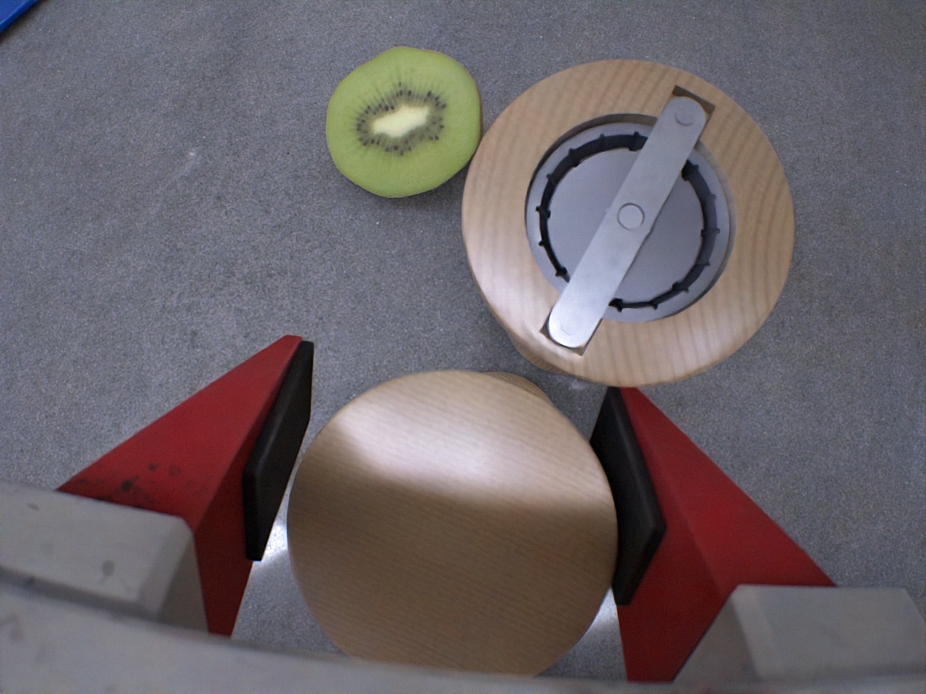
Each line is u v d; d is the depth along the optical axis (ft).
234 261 0.801
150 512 0.172
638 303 0.298
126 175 0.823
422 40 0.875
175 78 0.856
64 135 0.836
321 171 0.829
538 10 0.891
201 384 0.767
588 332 0.280
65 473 0.739
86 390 0.762
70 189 0.818
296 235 0.809
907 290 0.817
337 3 0.887
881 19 0.920
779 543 0.224
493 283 0.281
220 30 0.875
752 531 0.229
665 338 0.273
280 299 0.792
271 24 0.877
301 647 0.707
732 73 0.879
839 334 0.801
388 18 0.882
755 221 0.271
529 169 0.282
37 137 0.835
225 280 0.795
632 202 0.280
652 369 0.273
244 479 0.235
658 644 0.232
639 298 0.292
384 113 0.725
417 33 0.877
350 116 0.735
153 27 0.876
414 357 0.781
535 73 0.867
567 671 0.709
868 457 0.767
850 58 0.897
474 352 0.784
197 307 0.787
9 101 0.848
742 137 0.273
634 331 0.275
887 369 0.792
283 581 0.722
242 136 0.838
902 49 0.909
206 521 0.194
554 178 0.296
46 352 0.770
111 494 0.188
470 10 0.888
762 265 0.270
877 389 0.786
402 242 0.811
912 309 0.812
